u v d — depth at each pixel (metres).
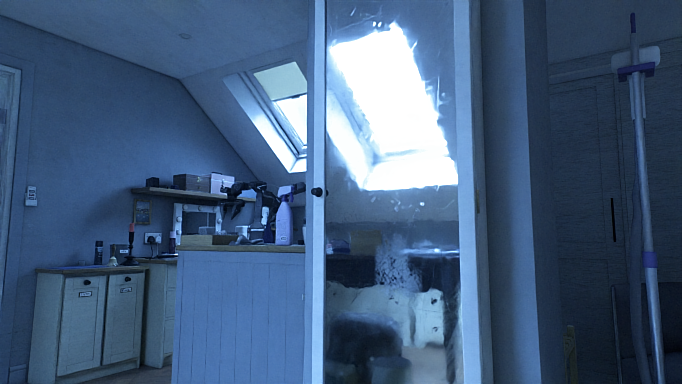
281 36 3.129
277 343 1.721
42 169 3.022
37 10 2.823
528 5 1.229
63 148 3.139
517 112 1.146
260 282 1.801
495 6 1.205
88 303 2.880
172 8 2.769
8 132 2.895
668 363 1.694
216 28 3.019
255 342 1.785
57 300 2.763
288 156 4.456
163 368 3.133
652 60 1.320
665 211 2.323
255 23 2.946
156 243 3.691
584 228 2.525
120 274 3.066
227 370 1.857
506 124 1.158
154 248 3.673
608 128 2.500
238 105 3.954
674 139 2.331
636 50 1.317
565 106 2.639
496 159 1.164
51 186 3.061
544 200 1.275
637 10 2.333
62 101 3.154
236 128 4.211
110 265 3.129
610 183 2.470
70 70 3.213
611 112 2.500
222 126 4.262
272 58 3.410
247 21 2.920
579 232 2.537
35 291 2.947
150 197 3.670
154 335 3.198
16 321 2.854
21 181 2.905
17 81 2.938
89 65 3.326
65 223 3.120
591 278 2.485
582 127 2.579
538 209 1.185
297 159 4.559
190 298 2.031
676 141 2.326
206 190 3.870
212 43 3.247
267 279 1.781
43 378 2.759
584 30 2.489
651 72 1.317
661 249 2.317
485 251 1.133
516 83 1.154
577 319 2.505
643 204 1.271
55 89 3.122
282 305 1.725
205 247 1.999
